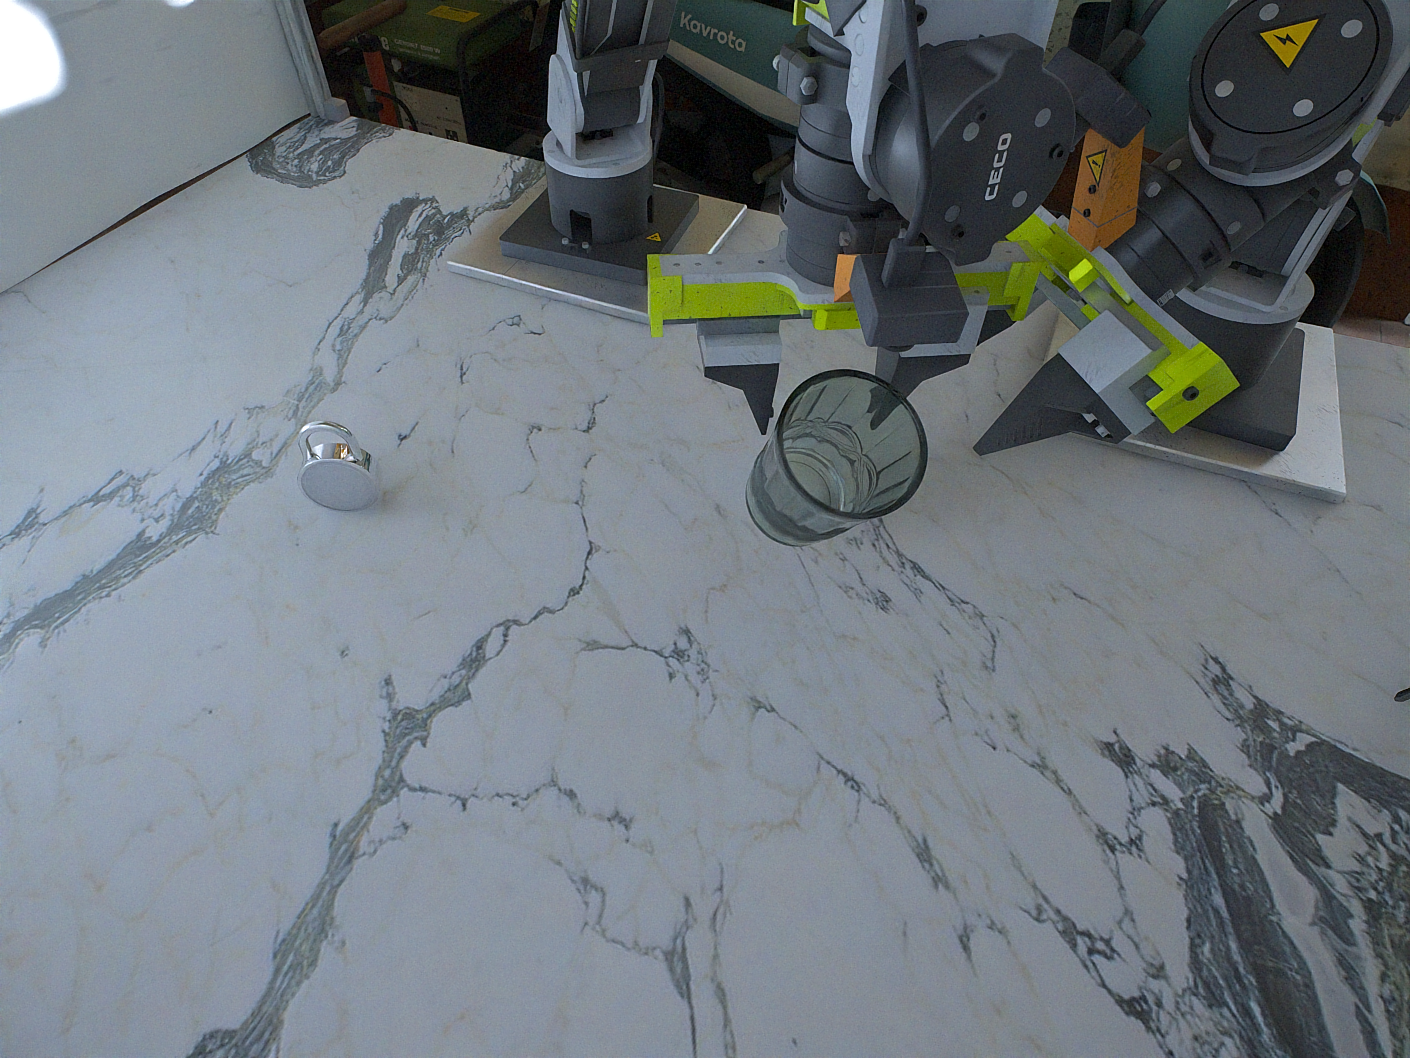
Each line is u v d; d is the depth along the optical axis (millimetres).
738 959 418
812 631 544
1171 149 425
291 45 952
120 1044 393
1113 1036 401
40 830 455
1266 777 486
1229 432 651
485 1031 397
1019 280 430
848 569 578
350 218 862
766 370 443
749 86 1756
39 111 758
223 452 641
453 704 506
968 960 420
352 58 2452
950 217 319
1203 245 412
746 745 491
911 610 556
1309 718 511
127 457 635
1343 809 475
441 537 590
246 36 915
